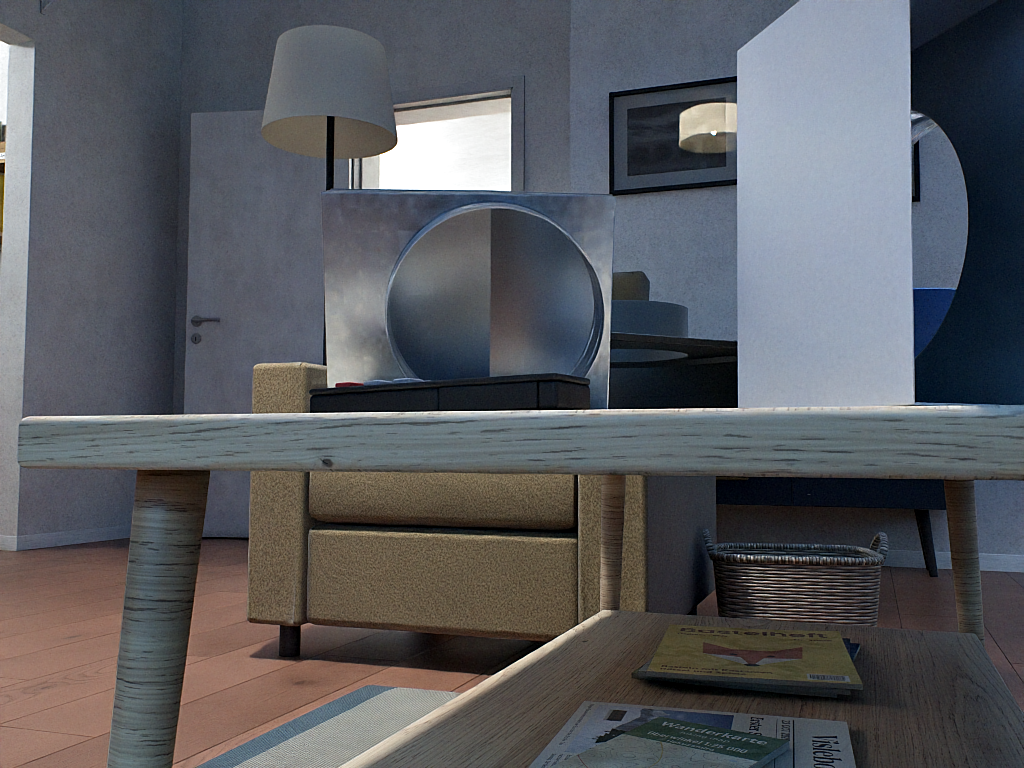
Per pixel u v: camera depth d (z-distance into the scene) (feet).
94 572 11.017
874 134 1.351
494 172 23.109
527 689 3.249
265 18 16.350
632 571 5.578
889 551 11.894
